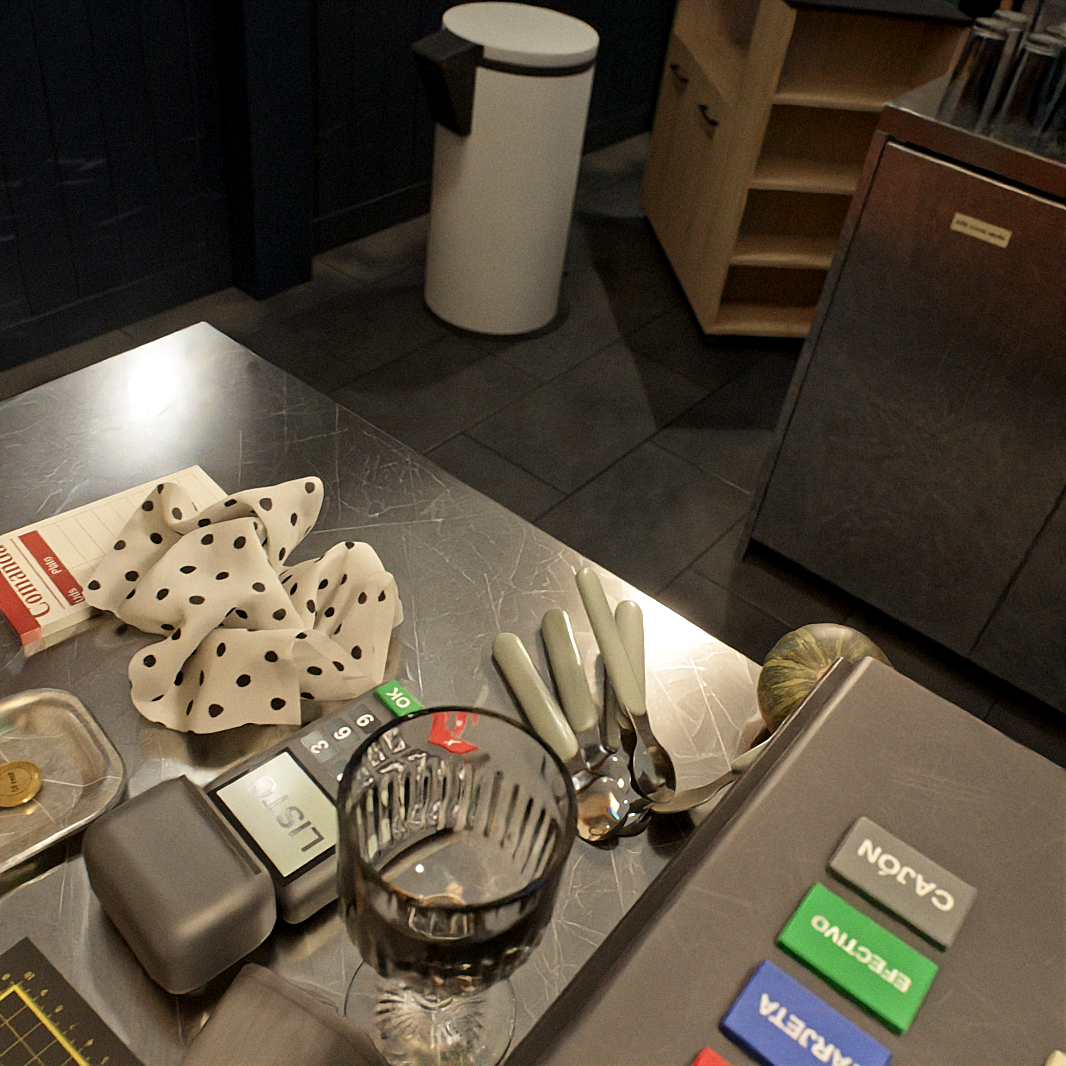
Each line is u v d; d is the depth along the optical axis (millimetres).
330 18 2514
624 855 511
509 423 2382
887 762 380
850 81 2481
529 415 2417
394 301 2727
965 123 1522
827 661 550
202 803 444
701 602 2019
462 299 2590
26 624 559
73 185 2201
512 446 2318
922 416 1734
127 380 750
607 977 308
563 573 657
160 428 713
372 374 2460
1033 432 1632
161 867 421
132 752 518
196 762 519
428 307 2694
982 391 1652
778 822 354
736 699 597
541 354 2625
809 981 313
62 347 2365
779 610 2031
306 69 2401
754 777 425
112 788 488
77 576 591
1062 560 1697
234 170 2461
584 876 499
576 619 628
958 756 387
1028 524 1705
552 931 476
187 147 2375
